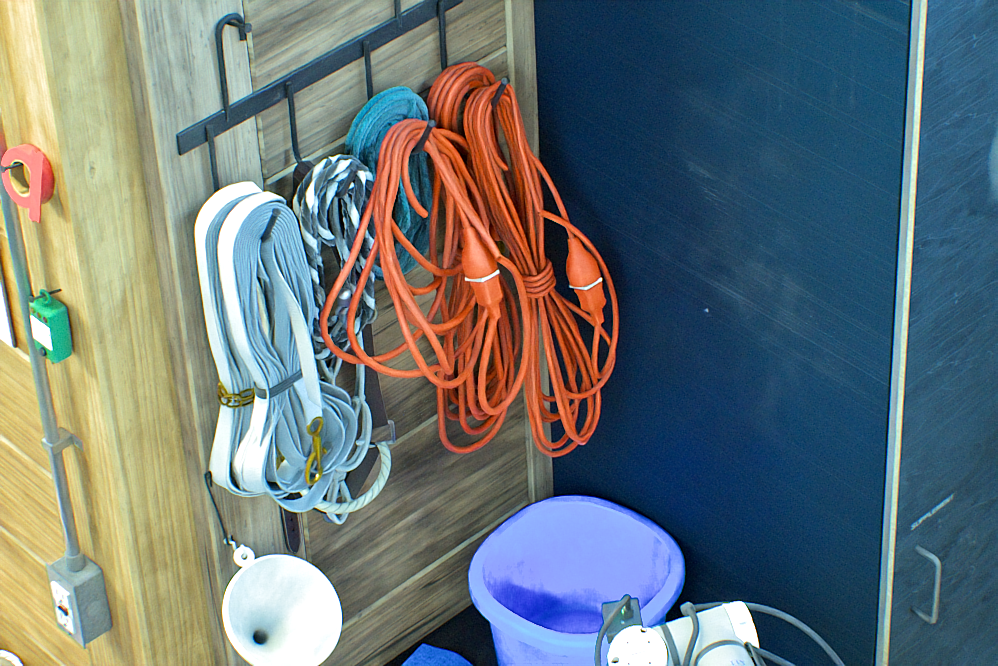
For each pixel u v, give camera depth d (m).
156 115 3.071
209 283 3.187
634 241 3.501
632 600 3.233
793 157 3.195
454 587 3.858
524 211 3.426
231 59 3.114
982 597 3.619
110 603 3.536
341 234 3.281
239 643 3.433
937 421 3.330
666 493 3.708
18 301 3.326
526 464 3.851
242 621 3.488
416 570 3.779
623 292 3.570
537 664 3.655
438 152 3.302
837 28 3.039
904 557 3.421
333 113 3.271
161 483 3.402
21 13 2.976
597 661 3.190
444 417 3.608
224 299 3.213
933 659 3.598
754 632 3.078
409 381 3.588
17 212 3.166
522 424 3.804
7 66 3.059
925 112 3.012
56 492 3.420
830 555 3.495
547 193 3.595
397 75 3.320
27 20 2.973
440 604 3.852
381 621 3.773
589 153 3.487
